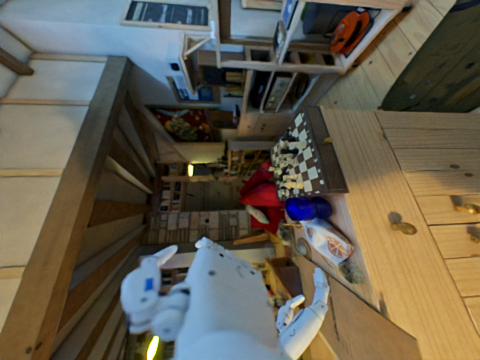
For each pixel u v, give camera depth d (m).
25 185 0.883
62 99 1.117
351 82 1.130
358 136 0.420
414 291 0.292
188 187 6.171
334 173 0.343
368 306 0.286
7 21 1.050
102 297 1.564
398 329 0.238
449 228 0.344
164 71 1.477
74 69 1.230
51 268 0.744
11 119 1.027
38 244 0.775
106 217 1.165
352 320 0.322
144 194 3.650
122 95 1.236
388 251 0.315
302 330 0.223
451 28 0.615
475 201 0.374
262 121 1.806
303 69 1.049
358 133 0.424
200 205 6.910
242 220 4.069
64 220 0.823
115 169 1.462
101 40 1.187
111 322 1.867
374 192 0.362
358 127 0.432
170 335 0.080
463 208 0.343
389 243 0.321
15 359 0.626
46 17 1.073
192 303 0.089
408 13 0.772
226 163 2.961
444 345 0.265
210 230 3.920
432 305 0.286
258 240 3.505
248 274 0.141
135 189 2.680
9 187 0.872
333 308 0.381
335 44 0.988
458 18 0.595
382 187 0.368
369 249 0.305
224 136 2.924
